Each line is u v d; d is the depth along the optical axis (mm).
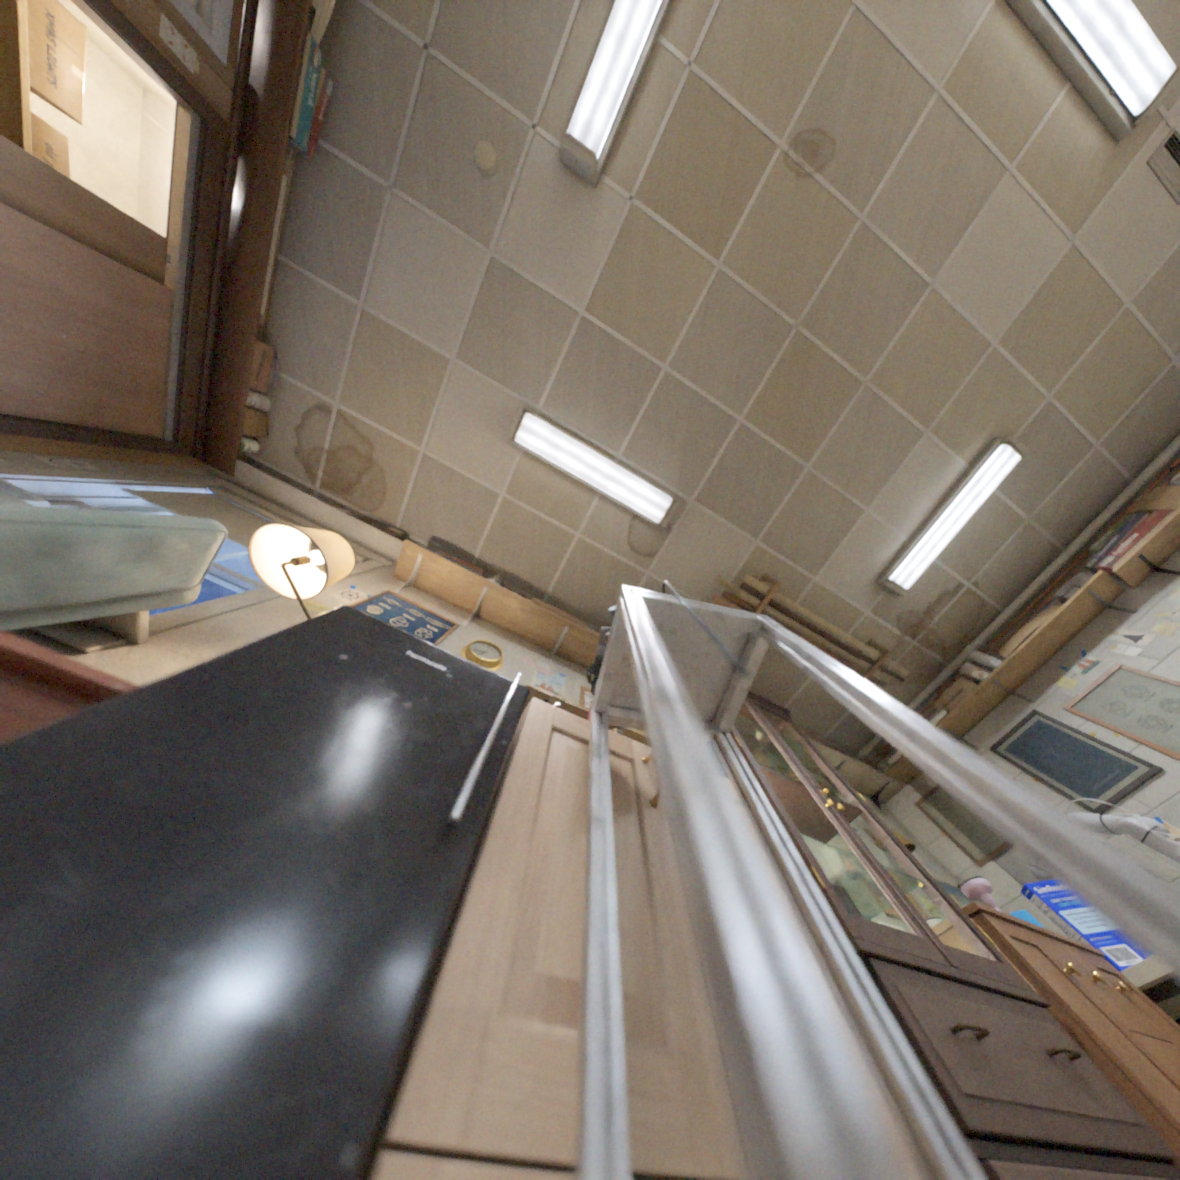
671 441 1954
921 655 2510
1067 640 1998
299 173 1498
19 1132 149
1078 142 1484
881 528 2152
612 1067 268
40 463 1169
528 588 2270
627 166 1512
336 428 1897
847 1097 93
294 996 225
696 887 164
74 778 260
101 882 224
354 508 2060
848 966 379
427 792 406
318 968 242
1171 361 1824
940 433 1946
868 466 2012
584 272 1659
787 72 1401
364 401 1850
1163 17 1339
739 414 1904
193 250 1330
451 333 1743
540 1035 313
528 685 1257
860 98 1432
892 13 1337
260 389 1697
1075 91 1423
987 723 2186
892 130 1470
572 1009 345
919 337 1769
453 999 306
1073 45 1339
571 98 1426
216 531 738
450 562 1777
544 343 1768
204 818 281
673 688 320
